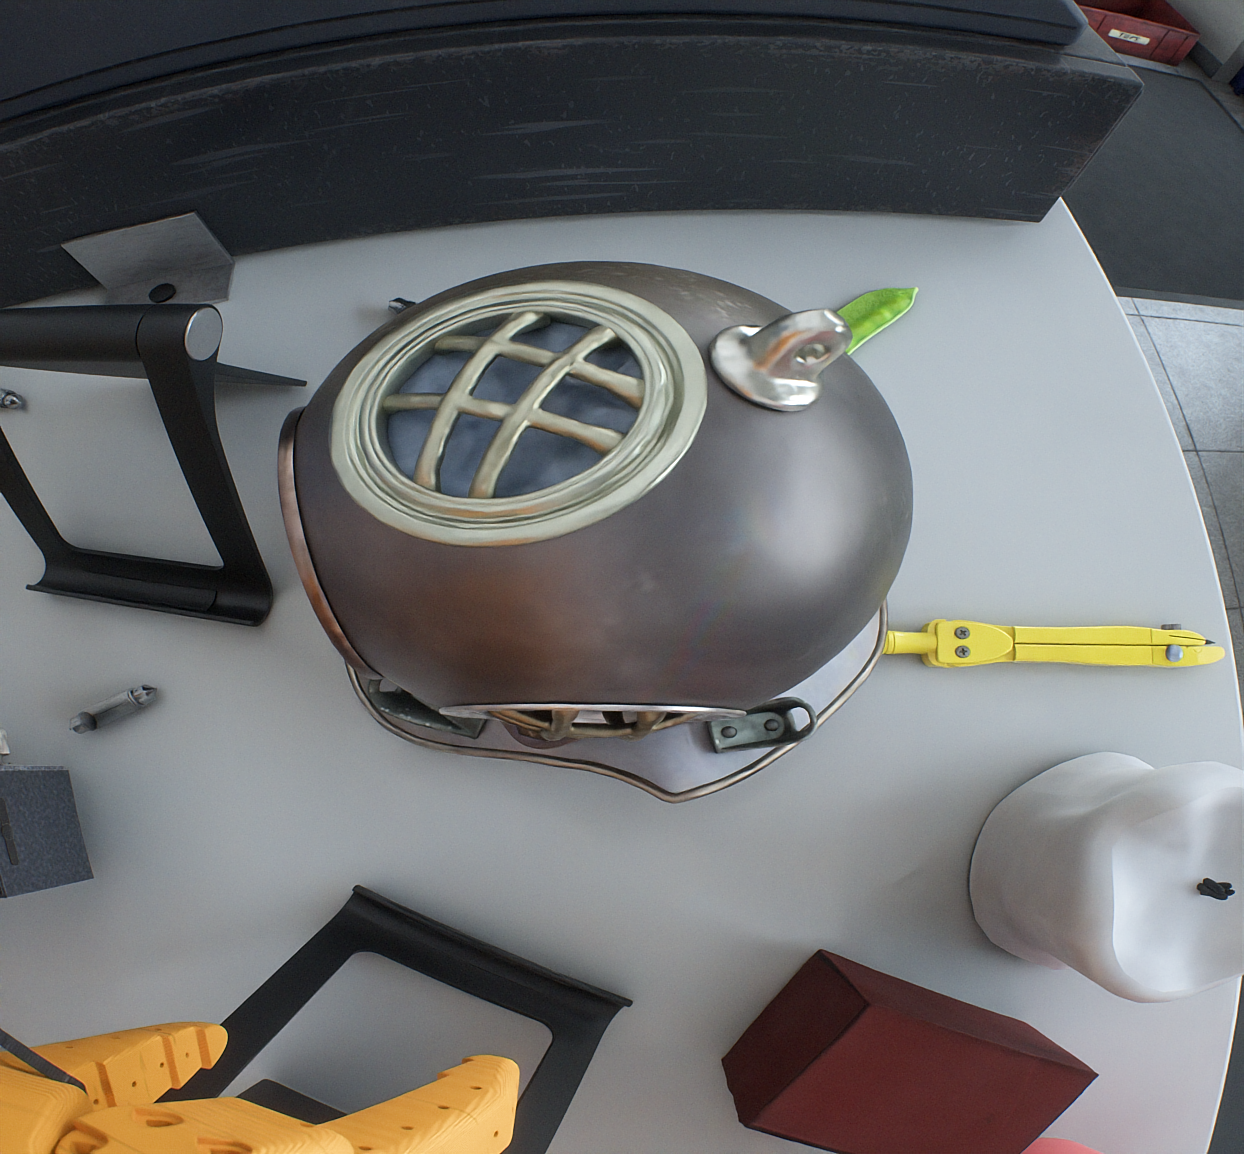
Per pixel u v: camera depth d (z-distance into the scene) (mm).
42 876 183
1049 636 227
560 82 183
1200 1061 204
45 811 196
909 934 218
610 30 166
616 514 99
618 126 207
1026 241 264
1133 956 148
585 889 221
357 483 106
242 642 235
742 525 103
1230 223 1331
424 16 160
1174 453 247
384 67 168
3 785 181
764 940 218
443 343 109
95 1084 94
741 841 224
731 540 103
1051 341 255
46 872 186
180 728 230
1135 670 232
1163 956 149
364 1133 85
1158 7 1385
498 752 201
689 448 99
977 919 213
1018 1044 171
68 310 154
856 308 254
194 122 177
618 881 222
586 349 102
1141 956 148
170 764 228
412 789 227
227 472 191
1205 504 1201
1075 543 240
